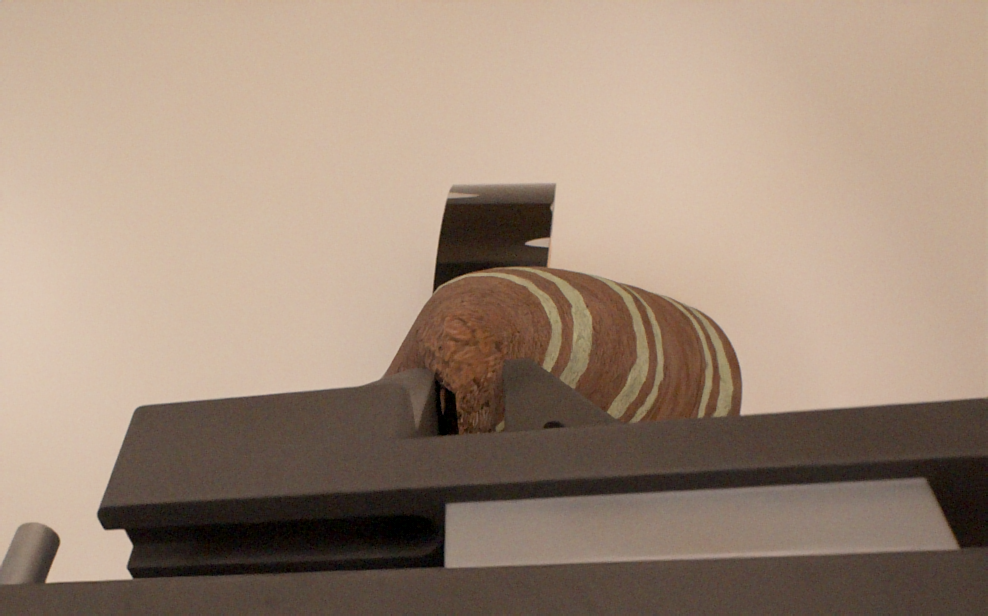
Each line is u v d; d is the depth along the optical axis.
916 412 0.074
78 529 0.585
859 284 0.455
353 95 0.517
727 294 0.472
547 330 0.151
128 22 0.551
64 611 0.079
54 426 0.584
